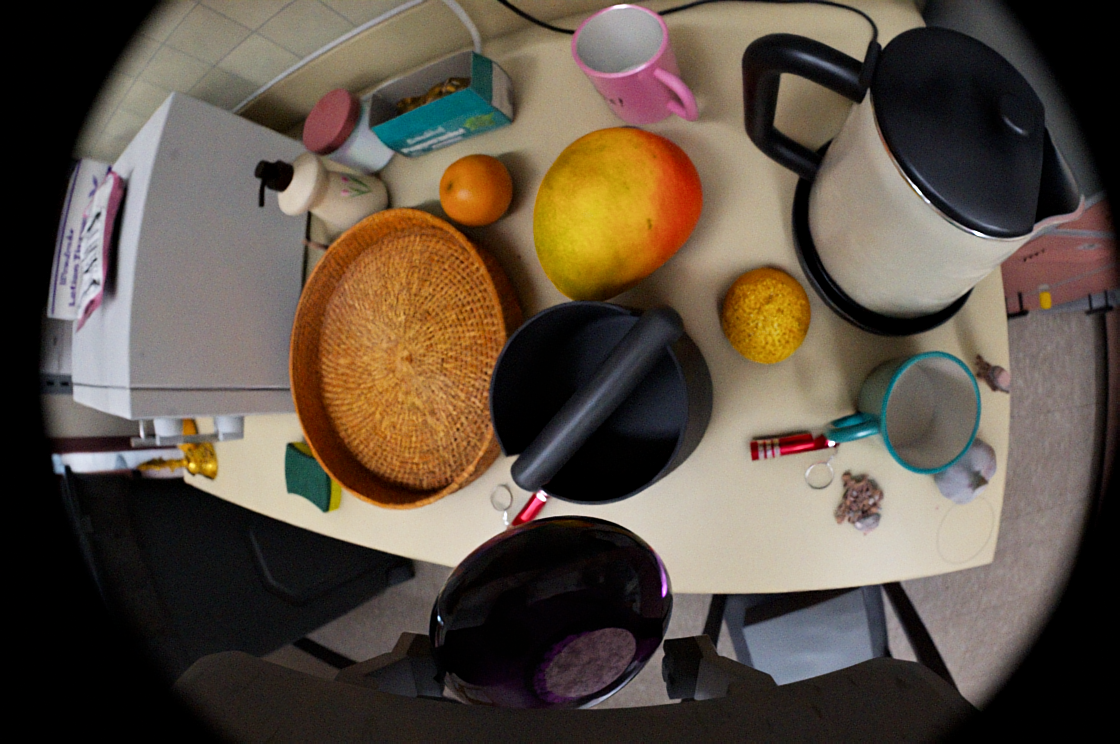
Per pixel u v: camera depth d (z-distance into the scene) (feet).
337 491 1.752
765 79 0.773
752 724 0.267
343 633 5.619
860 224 0.816
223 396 1.436
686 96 1.150
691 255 1.374
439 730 0.265
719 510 1.307
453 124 1.523
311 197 1.394
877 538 1.141
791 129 1.286
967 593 3.165
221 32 1.207
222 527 3.239
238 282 1.522
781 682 2.842
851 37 1.212
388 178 1.770
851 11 1.207
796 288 1.195
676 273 1.386
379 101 1.552
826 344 1.236
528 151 1.566
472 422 1.554
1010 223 0.493
